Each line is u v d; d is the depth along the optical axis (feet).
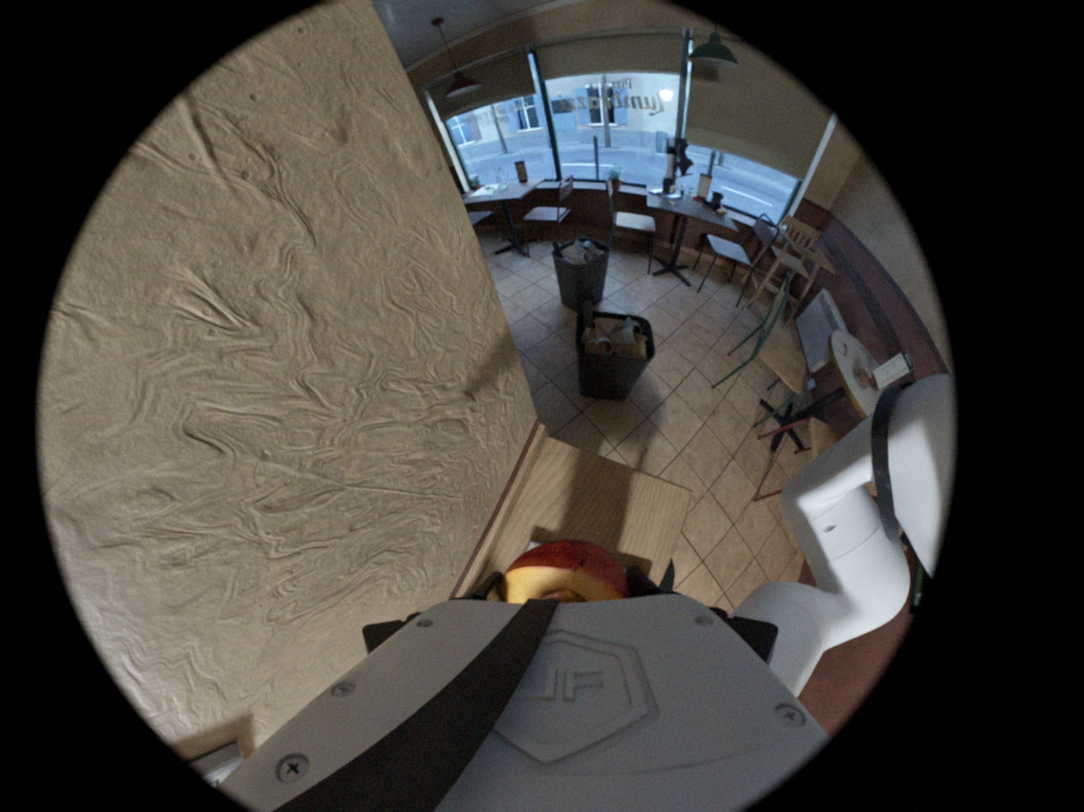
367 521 0.361
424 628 0.172
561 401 4.834
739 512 2.951
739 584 2.428
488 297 0.459
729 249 3.386
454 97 2.937
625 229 5.994
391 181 0.173
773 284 3.877
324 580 0.286
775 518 2.559
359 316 0.238
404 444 0.397
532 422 1.111
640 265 5.676
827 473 0.208
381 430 0.339
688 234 4.758
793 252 2.539
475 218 6.492
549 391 4.985
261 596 0.176
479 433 0.651
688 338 4.476
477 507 0.843
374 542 0.390
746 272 4.081
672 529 0.929
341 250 0.178
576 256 4.232
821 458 0.256
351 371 0.259
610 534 1.022
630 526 1.006
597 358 3.297
